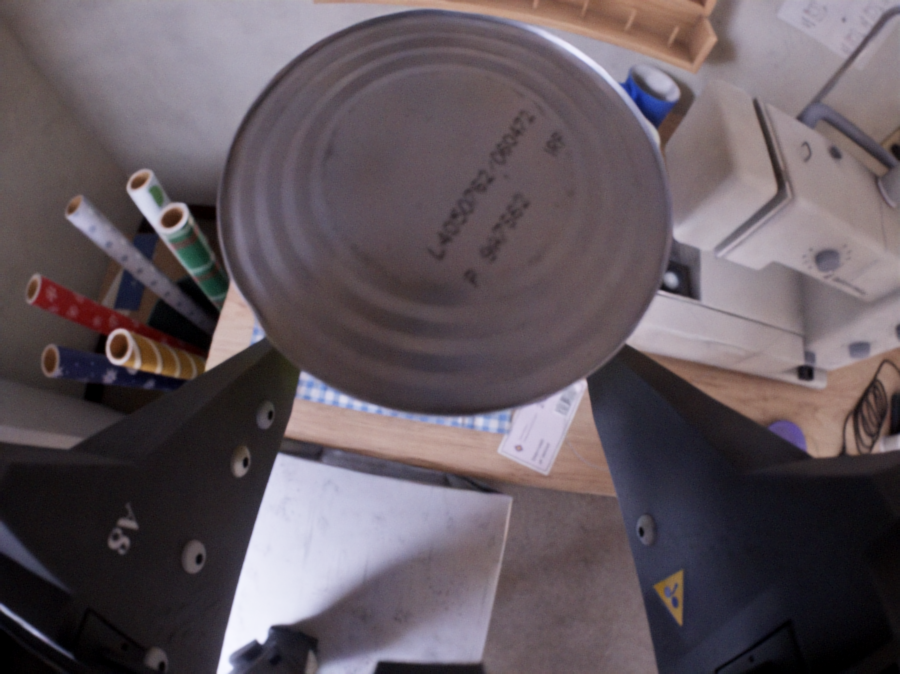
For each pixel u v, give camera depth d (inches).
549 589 42.01
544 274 2.49
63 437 18.80
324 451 40.14
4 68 17.71
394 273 2.43
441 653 14.22
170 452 2.12
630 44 14.71
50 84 24.78
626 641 40.04
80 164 33.98
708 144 9.83
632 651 39.62
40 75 22.84
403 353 2.38
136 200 19.86
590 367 2.44
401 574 15.11
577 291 2.48
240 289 2.38
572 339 2.45
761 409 18.21
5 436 13.77
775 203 8.90
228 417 2.74
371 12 21.29
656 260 2.53
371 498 15.88
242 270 2.41
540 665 39.29
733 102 9.11
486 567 15.30
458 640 14.40
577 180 2.55
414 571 15.17
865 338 12.73
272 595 14.55
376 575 15.06
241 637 13.87
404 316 2.40
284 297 2.41
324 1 15.08
